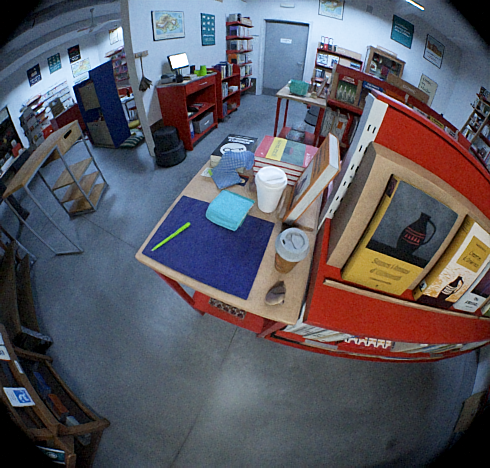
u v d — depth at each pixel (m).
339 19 1.866
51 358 0.732
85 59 3.211
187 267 0.466
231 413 0.792
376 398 0.741
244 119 3.063
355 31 1.953
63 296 1.130
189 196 0.621
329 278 0.395
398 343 0.521
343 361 0.982
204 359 1.020
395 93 1.104
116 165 2.272
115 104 2.151
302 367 0.987
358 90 1.223
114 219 1.683
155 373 0.920
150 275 1.359
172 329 1.127
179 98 1.801
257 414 0.789
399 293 0.344
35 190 2.090
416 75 1.950
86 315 1.081
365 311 0.343
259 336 1.013
